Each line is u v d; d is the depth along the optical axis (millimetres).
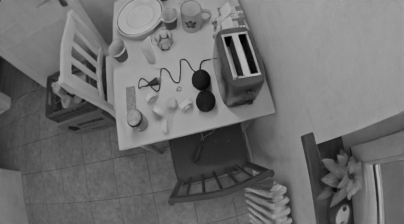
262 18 815
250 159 1528
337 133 476
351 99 396
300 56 599
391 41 230
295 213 827
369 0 252
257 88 725
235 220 1442
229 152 1110
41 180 1474
